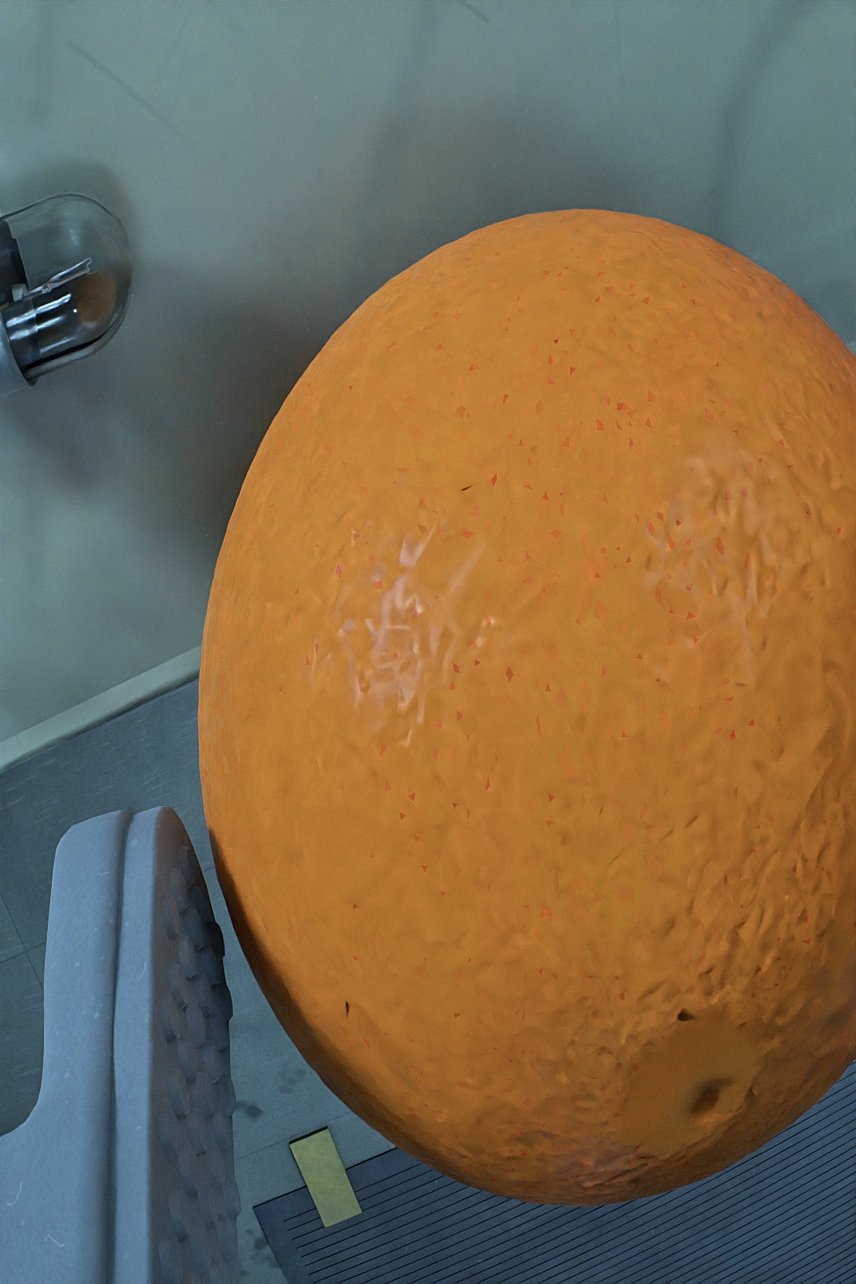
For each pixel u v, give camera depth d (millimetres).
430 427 83
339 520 85
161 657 142
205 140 125
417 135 129
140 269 128
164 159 125
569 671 76
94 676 142
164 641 142
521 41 128
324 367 96
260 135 126
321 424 90
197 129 125
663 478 78
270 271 131
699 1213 1448
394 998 83
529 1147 86
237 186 127
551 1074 81
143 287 129
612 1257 1445
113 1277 68
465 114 129
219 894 1195
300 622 85
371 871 81
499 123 130
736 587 77
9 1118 1240
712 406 81
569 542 77
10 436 131
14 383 117
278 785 86
